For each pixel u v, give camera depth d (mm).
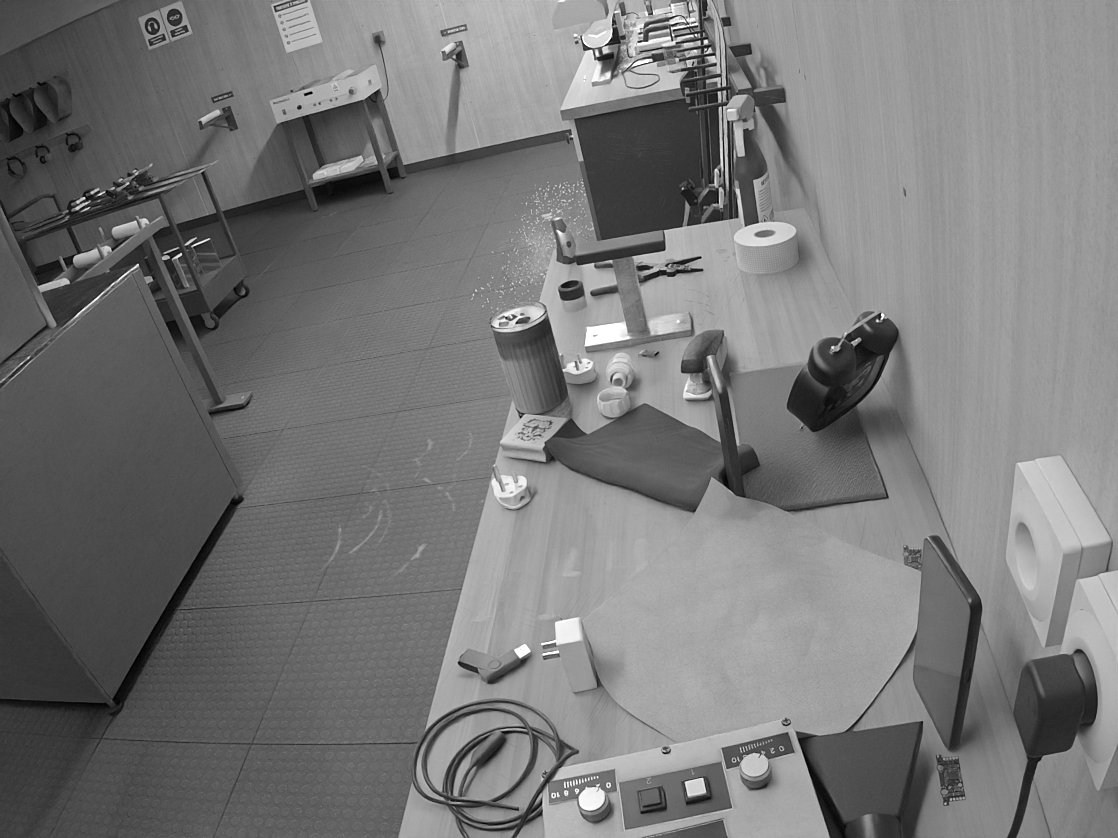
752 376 1096
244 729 1959
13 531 1814
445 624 2139
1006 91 448
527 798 645
